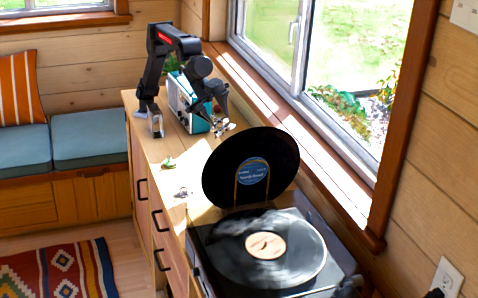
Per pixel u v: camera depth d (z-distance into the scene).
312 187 1.610
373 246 1.237
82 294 2.275
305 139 1.664
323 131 1.663
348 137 1.599
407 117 1.080
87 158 2.428
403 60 1.065
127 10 2.749
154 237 1.990
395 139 1.131
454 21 0.919
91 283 2.336
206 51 2.353
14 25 2.562
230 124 1.629
